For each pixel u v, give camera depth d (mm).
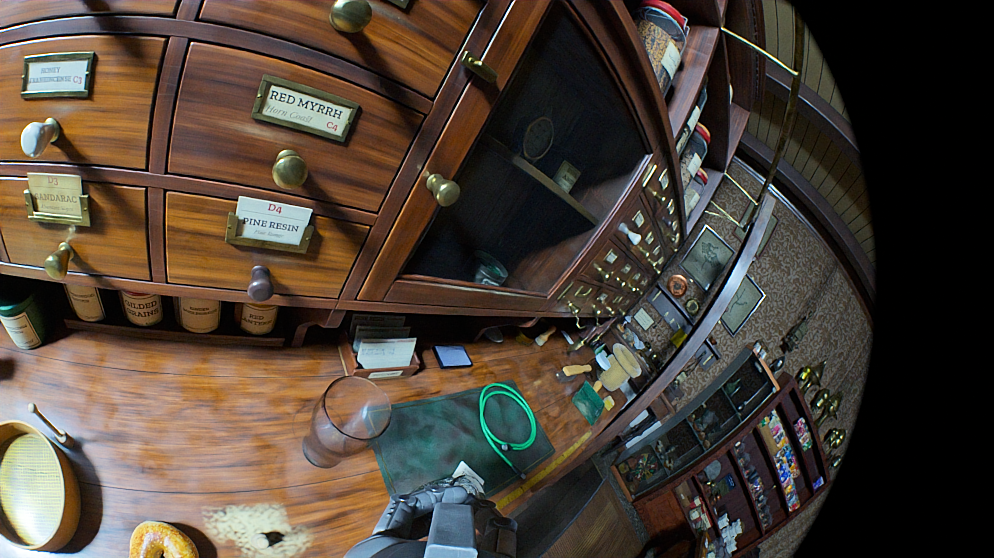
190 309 370
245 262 245
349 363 493
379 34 152
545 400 672
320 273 285
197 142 162
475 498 148
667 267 1786
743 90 297
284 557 232
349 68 164
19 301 187
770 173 256
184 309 371
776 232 752
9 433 117
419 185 251
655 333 1838
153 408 299
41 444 156
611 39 176
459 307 420
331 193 229
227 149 175
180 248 211
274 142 185
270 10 120
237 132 170
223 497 262
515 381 686
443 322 758
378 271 310
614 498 1407
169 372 351
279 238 239
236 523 243
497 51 177
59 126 100
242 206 207
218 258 232
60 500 128
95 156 131
